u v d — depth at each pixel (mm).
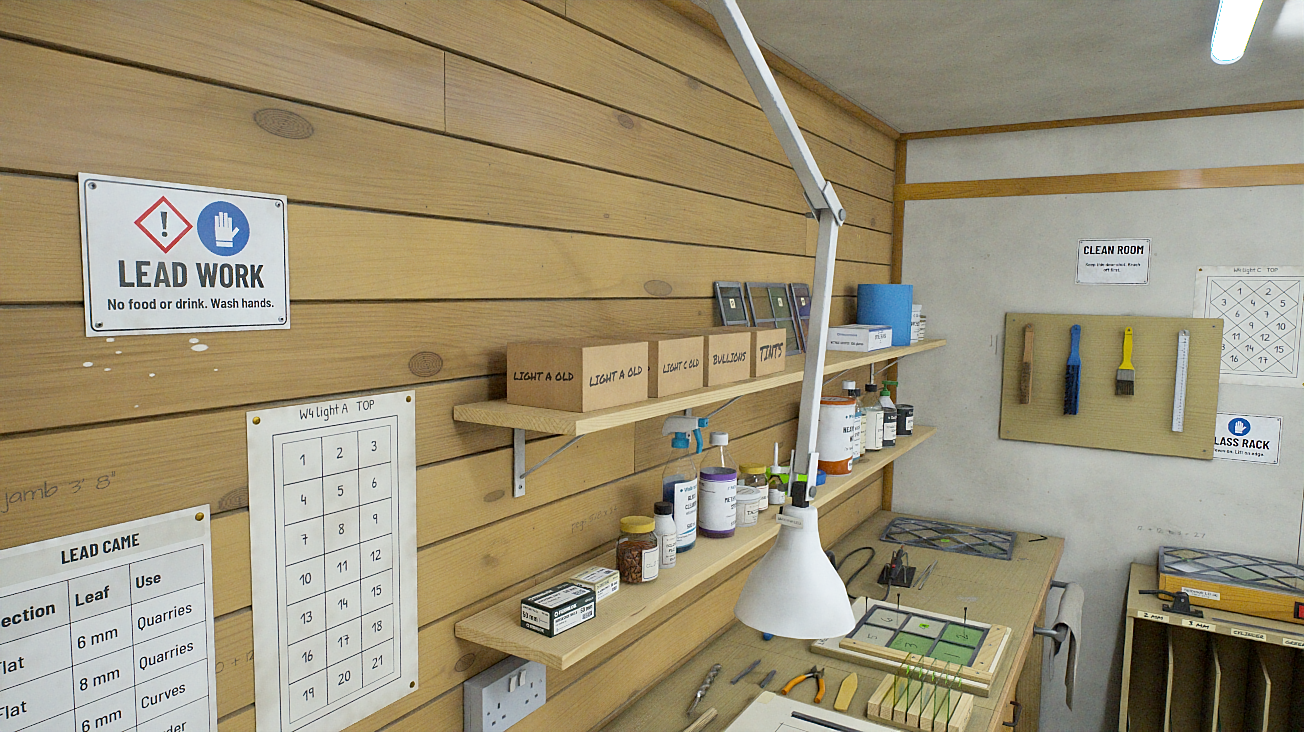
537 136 1289
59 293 740
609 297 1489
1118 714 2753
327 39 959
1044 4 1618
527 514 1324
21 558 725
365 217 1019
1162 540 2651
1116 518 2716
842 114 2492
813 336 1061
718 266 1848
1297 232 2417
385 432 1065
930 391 3002
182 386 839
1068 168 2718
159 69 805
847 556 2548
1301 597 2201
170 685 845
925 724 1537
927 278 2979
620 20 1463
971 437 2938
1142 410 2640
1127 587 2713
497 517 1262
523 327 1288
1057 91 2319
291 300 942
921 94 2378
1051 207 2752
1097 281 2694
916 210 2983
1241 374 2510
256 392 909
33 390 727
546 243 1324
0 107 694
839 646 1865
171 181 817
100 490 779
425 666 1152
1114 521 2720
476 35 1163
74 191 745
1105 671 2765
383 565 1075
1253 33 1779
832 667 1809
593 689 1518
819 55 1995
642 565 1347
